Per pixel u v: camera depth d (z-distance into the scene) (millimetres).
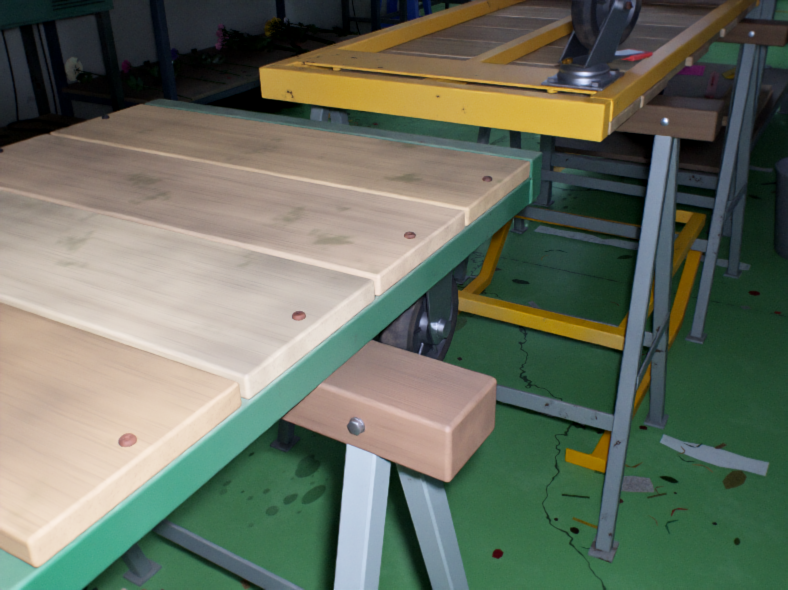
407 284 634
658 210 1213
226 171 809
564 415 1344
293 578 1315
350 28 5497
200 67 3833
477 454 1584
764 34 1767
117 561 1357
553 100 1036
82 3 2793
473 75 1166
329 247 638
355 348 583
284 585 1010
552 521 1417
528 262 2354
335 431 565
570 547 1361
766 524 1398
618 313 2072
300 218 693
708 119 1153
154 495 427
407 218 688
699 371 1826
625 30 1120
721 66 3683
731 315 2049
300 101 1237
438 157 833
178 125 964
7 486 394
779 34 1751
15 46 3399
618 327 1492
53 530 372
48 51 3464
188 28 4220
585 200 2783
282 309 548
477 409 538
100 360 496
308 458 1585
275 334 519
